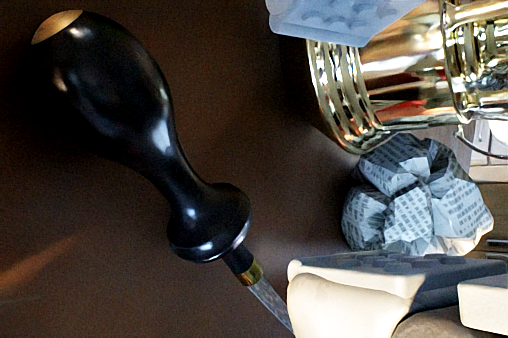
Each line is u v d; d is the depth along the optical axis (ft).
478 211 0.724
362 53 0.554
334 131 0.613
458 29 0.541
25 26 0.344
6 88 0.331
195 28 0.505
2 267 0.325
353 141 0.642
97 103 0.308
